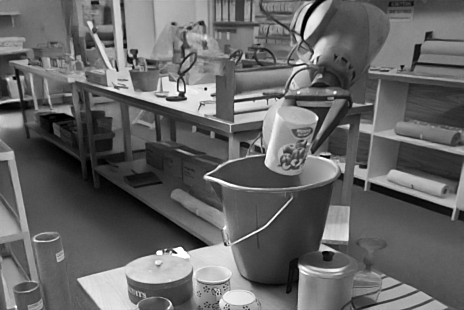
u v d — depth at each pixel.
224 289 1.246
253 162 1.449
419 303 1.272
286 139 0.969
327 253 1.169
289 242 1.286
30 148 6.311
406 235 3.588
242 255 1.359
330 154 4.890
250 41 5.810
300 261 1.193
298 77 1.618
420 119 4.177
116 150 5.187
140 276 1.292
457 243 3.441
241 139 2.624
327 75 1.063
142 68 3.557
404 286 1.350
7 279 2.914
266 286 1.382
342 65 1.055
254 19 5.418
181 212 3.552
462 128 3.784
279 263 1.324
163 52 8.720
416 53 3.906
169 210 3.596
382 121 4.219
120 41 4.484
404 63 4.181
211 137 6.442
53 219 4.116
